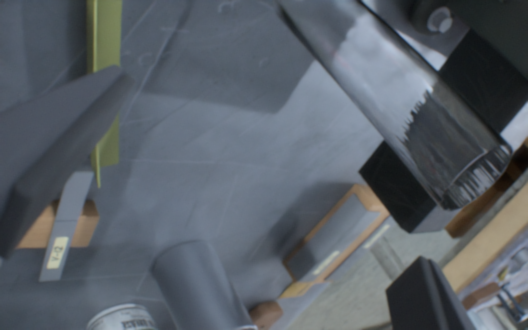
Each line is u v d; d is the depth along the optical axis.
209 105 0.464
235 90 0.466
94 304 0.613
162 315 0.717
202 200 0.563
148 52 0.390
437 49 0.566
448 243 4.095
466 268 1.691
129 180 0.484
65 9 0.329
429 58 0.572
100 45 0.362
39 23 0.326
